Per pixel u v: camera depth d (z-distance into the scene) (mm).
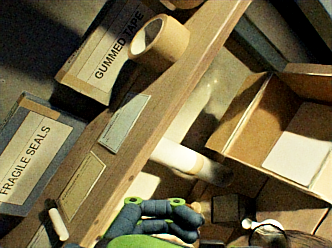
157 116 394
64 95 598
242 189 749
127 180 387
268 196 687
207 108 809
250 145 698
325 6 477
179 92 385
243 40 749
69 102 608
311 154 651
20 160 526
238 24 712
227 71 803
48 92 580
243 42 761
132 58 434
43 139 534
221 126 737
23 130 511
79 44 513
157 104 410
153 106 415
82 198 432
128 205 224
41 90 572
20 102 493
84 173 468
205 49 388
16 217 610
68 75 479
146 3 500
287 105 730
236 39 763
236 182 773
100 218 385
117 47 503
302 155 665
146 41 478
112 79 519
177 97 385
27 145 523
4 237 605
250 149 702
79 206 428
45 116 522
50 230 458
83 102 623
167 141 645
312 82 622
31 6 518
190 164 681
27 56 540
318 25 530
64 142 556
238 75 829
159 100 411
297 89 702
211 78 782
